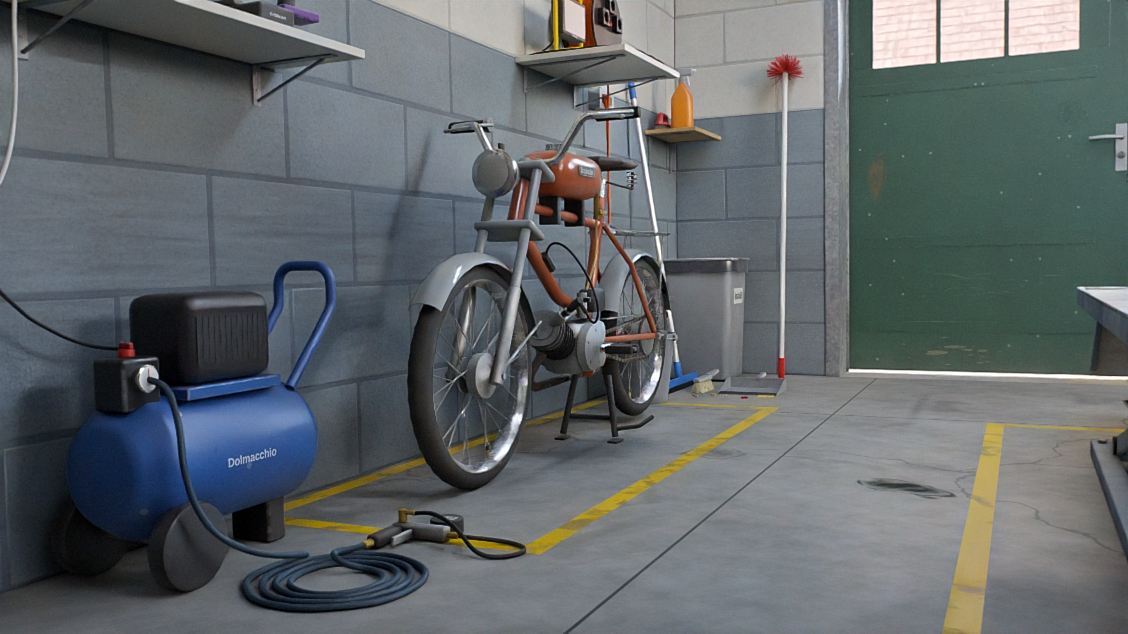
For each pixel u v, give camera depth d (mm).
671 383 4131
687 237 4918
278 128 2296
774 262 4741
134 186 1926
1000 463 2600
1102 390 3990
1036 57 4403
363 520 2126
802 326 4700
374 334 2640
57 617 1556
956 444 2879
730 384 4290
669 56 4825
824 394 4019
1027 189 4448
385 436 2691
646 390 3496
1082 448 2785
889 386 4238
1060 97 4372
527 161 2577
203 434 1715
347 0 2529
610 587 1653
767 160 4728
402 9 2751
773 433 3120
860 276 4777
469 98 3085
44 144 1748
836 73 4563
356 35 2561
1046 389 4051
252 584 1703
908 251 4678
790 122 4671
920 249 4654
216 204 2122
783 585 1648
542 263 2710
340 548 1814
